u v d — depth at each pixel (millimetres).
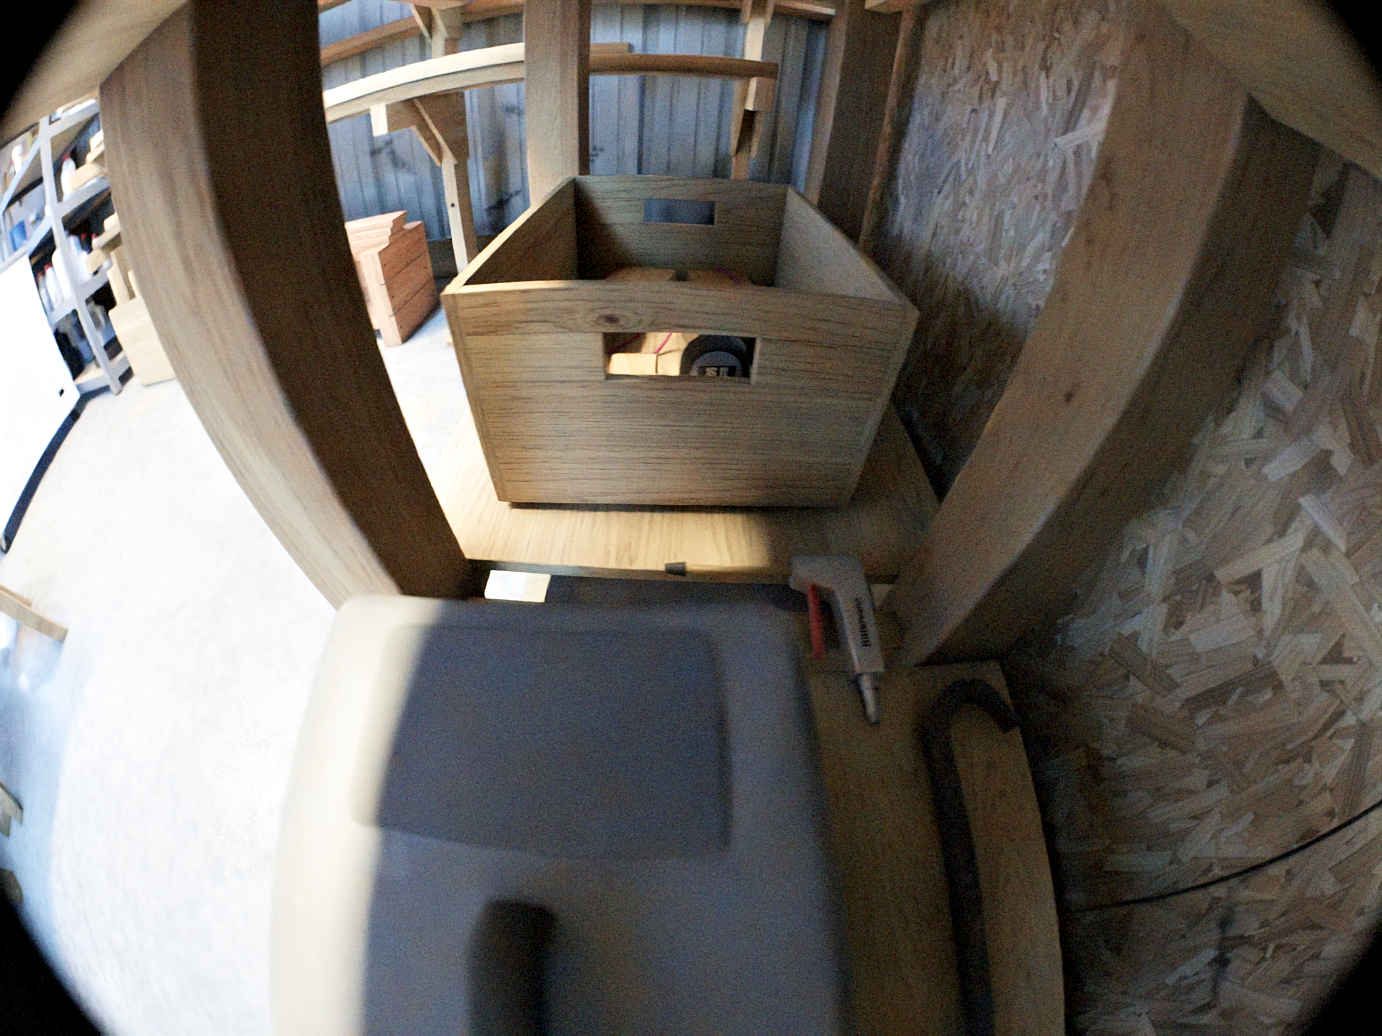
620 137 1149
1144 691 236
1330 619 95
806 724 155
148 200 77
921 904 230
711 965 97
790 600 662
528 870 112
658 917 107
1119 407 172
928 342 603
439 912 97
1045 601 299
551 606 180
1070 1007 169
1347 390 84
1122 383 168
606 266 693
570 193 577
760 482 428
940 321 567
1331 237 68
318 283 172
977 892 218
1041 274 361
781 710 156
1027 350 241
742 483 427
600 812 126
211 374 146
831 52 540
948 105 461
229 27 53
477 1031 64
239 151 95
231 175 96
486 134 1092
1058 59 247
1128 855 200
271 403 163
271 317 145
